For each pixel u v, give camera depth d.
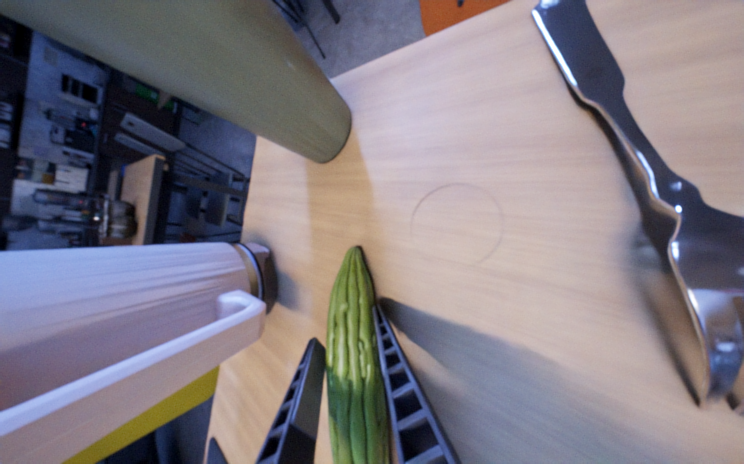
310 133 0.129
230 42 0.077
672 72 0.068
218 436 0.241
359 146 0.148
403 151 0.126
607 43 0.078
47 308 0.084
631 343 0.069
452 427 0.098
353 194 0.147
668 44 0.069
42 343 0.081
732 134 0.061
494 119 0.098
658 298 0.066
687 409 0.062
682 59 0.067
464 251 0.101
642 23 0.073
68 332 0.087
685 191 0.057
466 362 0.097
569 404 0.076
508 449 0.085
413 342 0.113
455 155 0.108
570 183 0.081
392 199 0.128
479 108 0.103
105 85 2.902
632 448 0.067
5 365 0.074
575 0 0.083
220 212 1.082
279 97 0.102
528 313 0.085
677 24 0.069
